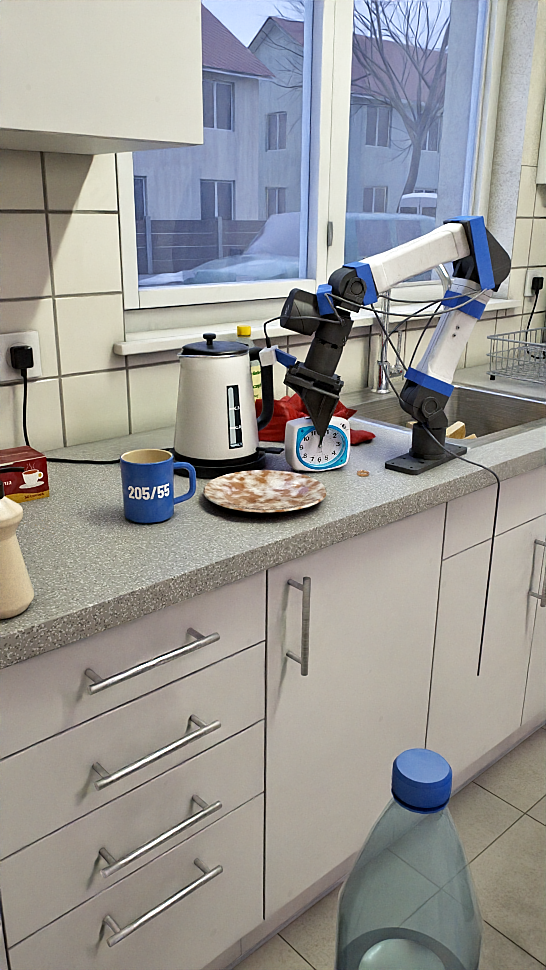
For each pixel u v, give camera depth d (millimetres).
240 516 1206
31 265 1412
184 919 1252
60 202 1420
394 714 1529
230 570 1070
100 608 938
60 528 1152
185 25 1140
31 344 1439
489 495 1566
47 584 979
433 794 424
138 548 1087
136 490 1151
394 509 1292
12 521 865
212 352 1331
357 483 1361
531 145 2362
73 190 1431
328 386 1395
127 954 1182
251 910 1370
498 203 2431
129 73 1100
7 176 1345
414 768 434
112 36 1071
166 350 1655
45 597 946
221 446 1367
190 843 1216
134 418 1643
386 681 1480
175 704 1119
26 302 1423
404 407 1462
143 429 1665
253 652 1204
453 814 1871
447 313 1405
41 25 1004
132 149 1304
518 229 2423
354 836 1542
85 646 987
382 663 1455
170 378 1680
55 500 1263
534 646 1886
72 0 1023
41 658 947
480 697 1760
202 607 1107
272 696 1262
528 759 2064
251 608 1177
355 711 1435
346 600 1332
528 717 1967
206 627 1123
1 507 864
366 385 2120
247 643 1190
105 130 1097
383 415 2005
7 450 1283
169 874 1201
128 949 1180
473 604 1633
